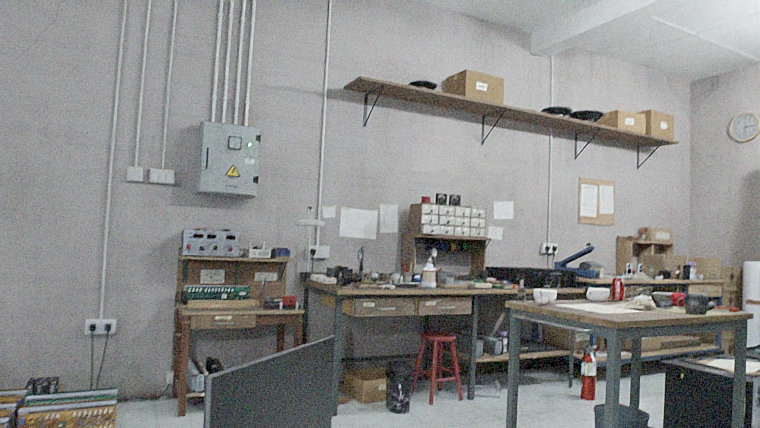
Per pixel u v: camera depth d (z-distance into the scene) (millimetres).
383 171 4183
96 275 3259
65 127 3202
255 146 3579
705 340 5131
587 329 2031
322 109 3968
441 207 4093
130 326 3338
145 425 2858
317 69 3959
